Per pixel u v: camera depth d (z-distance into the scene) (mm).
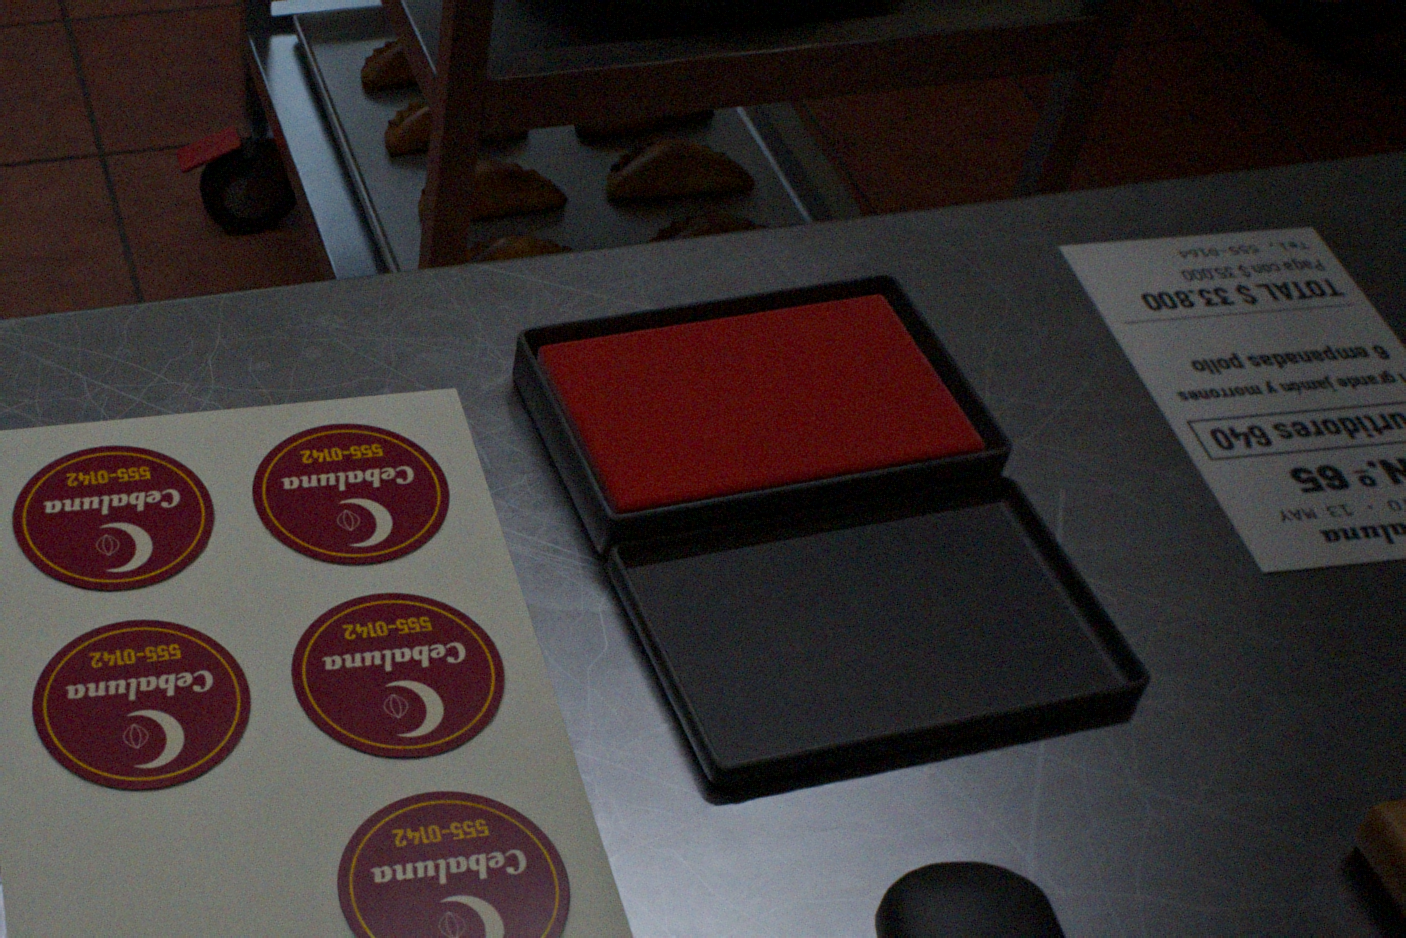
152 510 503
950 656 479
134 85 2165
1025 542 505
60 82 2164
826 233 590
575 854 440
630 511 494
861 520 507
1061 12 1295
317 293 563
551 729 463
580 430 511
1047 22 1289
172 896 429
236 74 2186
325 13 1843
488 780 452
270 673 470
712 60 1250
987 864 375
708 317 545
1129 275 580
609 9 1300
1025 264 583
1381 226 602
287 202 1982
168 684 466
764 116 1765
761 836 446
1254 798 458
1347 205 608
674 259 579
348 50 1836
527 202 1677
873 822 450
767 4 1280
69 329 549
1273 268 585
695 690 469
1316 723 473
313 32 1848
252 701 465
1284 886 442
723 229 1632
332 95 1788
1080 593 489
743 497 494
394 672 471
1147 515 517
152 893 429
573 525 507
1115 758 464
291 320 555
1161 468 529
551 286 569
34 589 485
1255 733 471
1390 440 538
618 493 496
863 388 524
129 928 423
